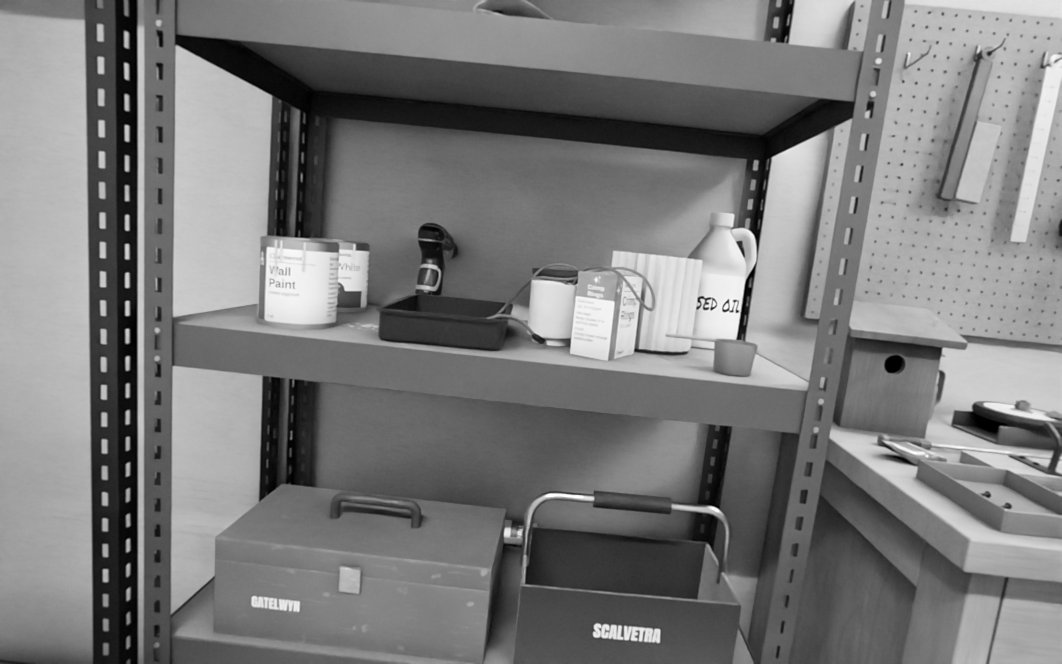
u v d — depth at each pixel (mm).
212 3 721
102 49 729
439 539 907
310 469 1282
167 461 805
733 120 1054
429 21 717
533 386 779
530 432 1279
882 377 1007
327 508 968
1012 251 1171
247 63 937
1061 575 614
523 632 852
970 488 763
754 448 1270
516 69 888
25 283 1264
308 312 837
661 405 778
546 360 793
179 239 1241
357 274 1064
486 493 1302
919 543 758
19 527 1346
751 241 1071
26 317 1274
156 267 767
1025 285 1179
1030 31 1112
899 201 1163
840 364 760
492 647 899
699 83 719
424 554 858
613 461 1283
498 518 998
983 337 1222
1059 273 1174
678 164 1190
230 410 1292
